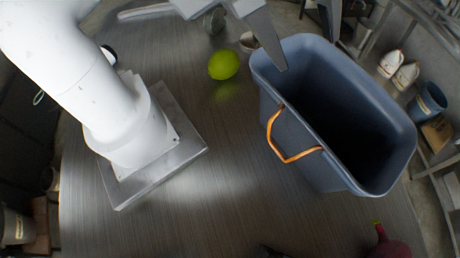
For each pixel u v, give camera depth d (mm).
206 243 228
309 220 235
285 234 228
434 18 579
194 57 419
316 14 1812
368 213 226
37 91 1145
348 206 237
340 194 248
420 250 170
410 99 1084
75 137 328
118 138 214
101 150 207
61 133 1367
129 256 215
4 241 370
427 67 1019
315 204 246
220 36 458
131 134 217
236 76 379
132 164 254
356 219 225
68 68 120
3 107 726
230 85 367
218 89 364
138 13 581
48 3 78
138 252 220
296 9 2169
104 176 265
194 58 417
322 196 250
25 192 800
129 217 247
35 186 923
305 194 255
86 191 268
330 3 94
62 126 1409
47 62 100
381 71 1208
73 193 265
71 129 340
